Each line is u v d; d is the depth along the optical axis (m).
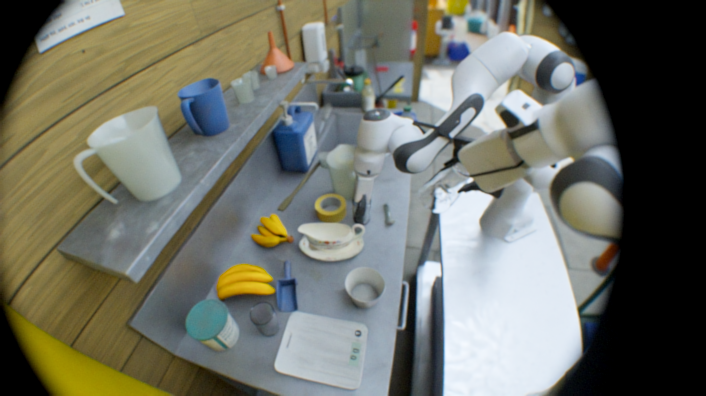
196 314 0.711
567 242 1.727
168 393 0.716
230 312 0.830
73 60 0.429
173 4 0.616
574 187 0.271
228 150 0.589
